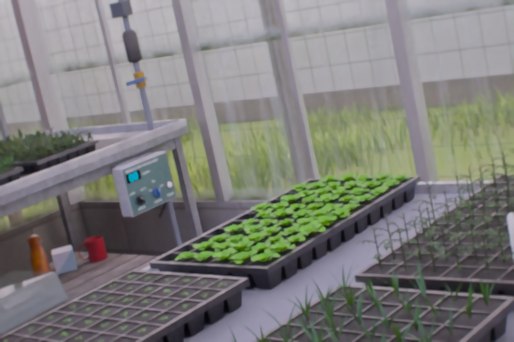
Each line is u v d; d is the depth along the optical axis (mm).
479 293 1350
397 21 3126
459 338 1166
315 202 1964
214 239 1834
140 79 3676
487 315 1217
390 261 1501
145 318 1486
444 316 1241
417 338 1148
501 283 1309
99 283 3826
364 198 1868
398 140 6384
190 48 3771
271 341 1289
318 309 1272
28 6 4357
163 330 1424
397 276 1355
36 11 4401
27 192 3194
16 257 4281
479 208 1676
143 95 3717
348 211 1840
